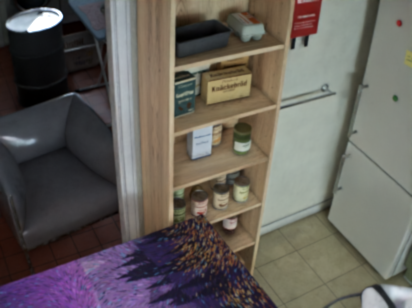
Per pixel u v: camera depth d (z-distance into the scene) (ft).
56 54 13.348
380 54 8.256
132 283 6.496
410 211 8.611
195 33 6.489
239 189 8.180
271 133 7.534
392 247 9.280
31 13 13.538
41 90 13.639
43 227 8.801
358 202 9.889
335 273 9.998
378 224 9.498
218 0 6.809
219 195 8.010
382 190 9.158
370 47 9.069
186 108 6.837
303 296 9.546
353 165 9.736
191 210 8.070
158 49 6.088
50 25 12.901
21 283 6.360
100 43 15.410
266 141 7.723
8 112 13.864
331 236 10.783
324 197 11.214
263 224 10.633
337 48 8.654
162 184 7.319
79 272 6.579
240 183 8.194
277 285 9.741
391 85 8.239
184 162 7.610
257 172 8.231
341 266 10.142
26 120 9.666
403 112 8.162
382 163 8.973
